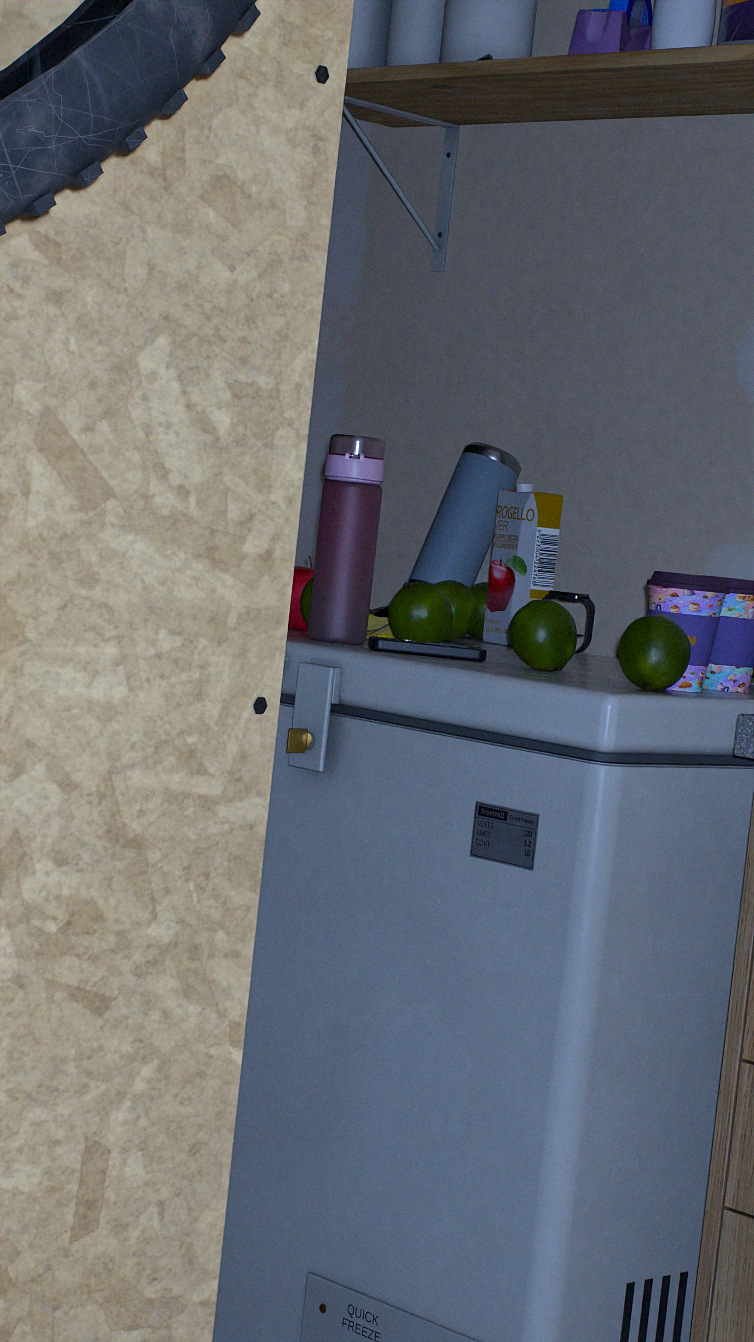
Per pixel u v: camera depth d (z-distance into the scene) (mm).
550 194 3531
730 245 3313
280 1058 2823
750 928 2527
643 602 3394
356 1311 2724
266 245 1104
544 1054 2558
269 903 2843
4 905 1050
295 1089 2805
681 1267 2690
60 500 1045
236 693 1122
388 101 3509
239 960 1142
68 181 939
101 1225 1106
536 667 2774
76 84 926
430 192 3690
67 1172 1089
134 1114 1111
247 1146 2856
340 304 3812
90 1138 1096
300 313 1122
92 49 934
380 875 2725
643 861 2570
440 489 3658
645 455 3400
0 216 917
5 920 1052
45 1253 1086
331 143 1122
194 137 1070
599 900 2536
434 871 2671
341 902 2765
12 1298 1077
